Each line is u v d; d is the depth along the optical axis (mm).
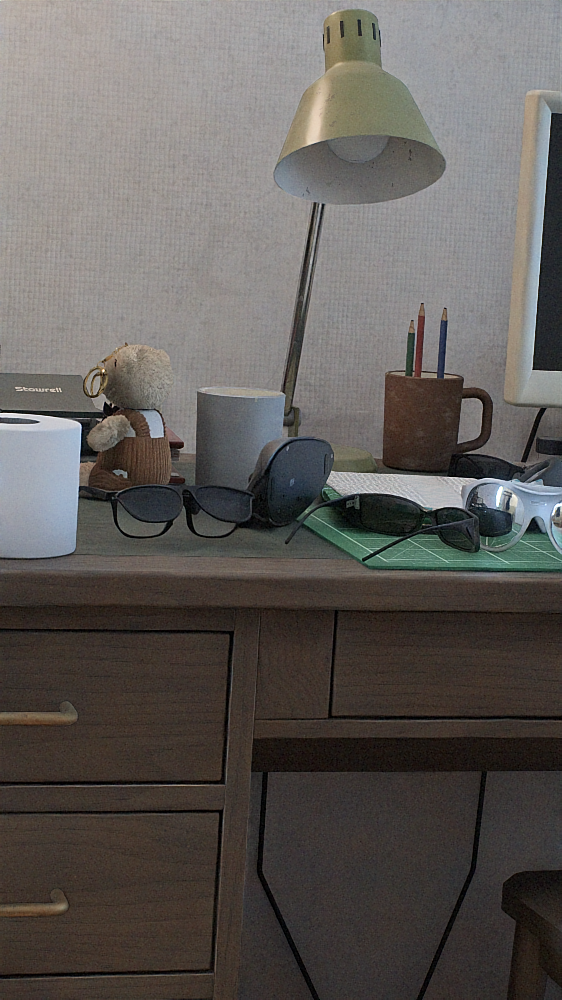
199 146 2537
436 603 1905
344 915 2703
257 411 2217
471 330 2636
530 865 2746
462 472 2414
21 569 1828
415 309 2617
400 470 2517
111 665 1873
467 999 2752
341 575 1886
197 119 2532
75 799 1881
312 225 2374
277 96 2548
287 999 2702
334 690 1922
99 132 2510
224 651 1893
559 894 2111
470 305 2631
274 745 2590
